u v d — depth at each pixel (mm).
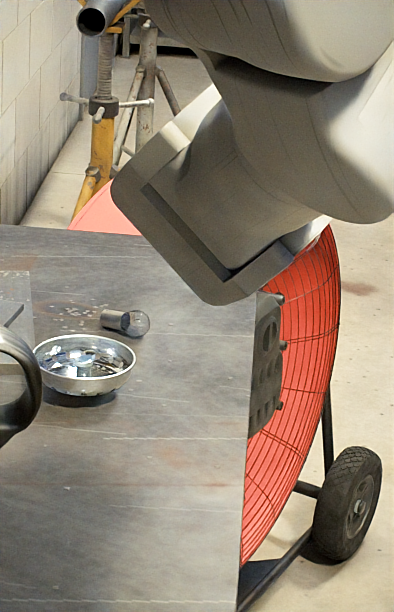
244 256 602
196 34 427
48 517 876
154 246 674
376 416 2996
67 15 4613
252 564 2341
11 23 3612
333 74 410
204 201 580
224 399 1052
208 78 5927
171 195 608
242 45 411
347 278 3772
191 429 1002
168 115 5294
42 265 1292
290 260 596
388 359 3283
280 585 2364
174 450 971
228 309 1219
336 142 441
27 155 4063
